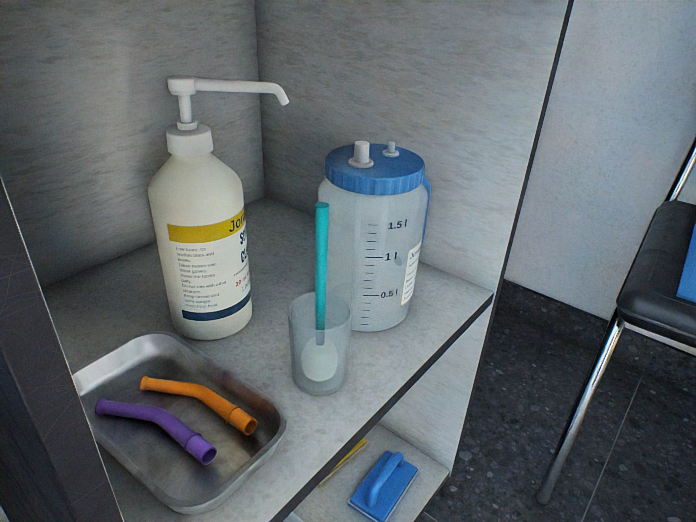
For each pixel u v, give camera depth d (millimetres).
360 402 485
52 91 550
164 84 652
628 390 1203
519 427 1094
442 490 958
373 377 515
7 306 166
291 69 723
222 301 528
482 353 721
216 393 466
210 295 518
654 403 1171
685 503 956
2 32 496
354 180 481
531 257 1336
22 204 569
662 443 1074
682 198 1059
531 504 941
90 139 602
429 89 598
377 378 514
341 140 718
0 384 204
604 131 1102
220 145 760
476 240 642
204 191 465
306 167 785
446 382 781
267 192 872
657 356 1217
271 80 757
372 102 658
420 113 619
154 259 687
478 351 714
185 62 664
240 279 535
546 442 1063
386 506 780
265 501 395
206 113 719
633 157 1086
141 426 447
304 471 419
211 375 488
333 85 687
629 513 934
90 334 552
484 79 552
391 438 910
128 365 506
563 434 850
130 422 450
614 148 1103
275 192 858
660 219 885
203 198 463
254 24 728
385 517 767
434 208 663
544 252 1306
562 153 1177
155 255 696
